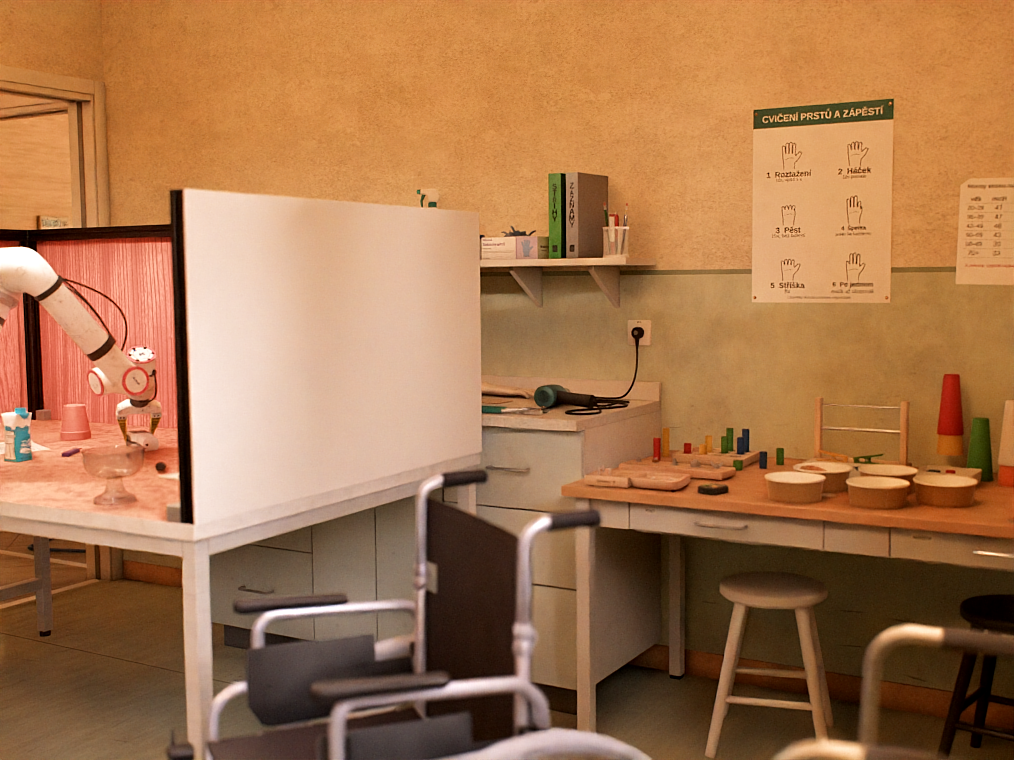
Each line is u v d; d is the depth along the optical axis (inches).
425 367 125.00
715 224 147.69
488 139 163.08
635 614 148.43
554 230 149.34
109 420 165.34
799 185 141.92
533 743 71.12
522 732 72.81
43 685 152.24
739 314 147.05
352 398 114.19
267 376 103.48
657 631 154.73
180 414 96.48
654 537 152.76
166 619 181.25
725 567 150.64
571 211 147.94
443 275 127.41
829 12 138.64
